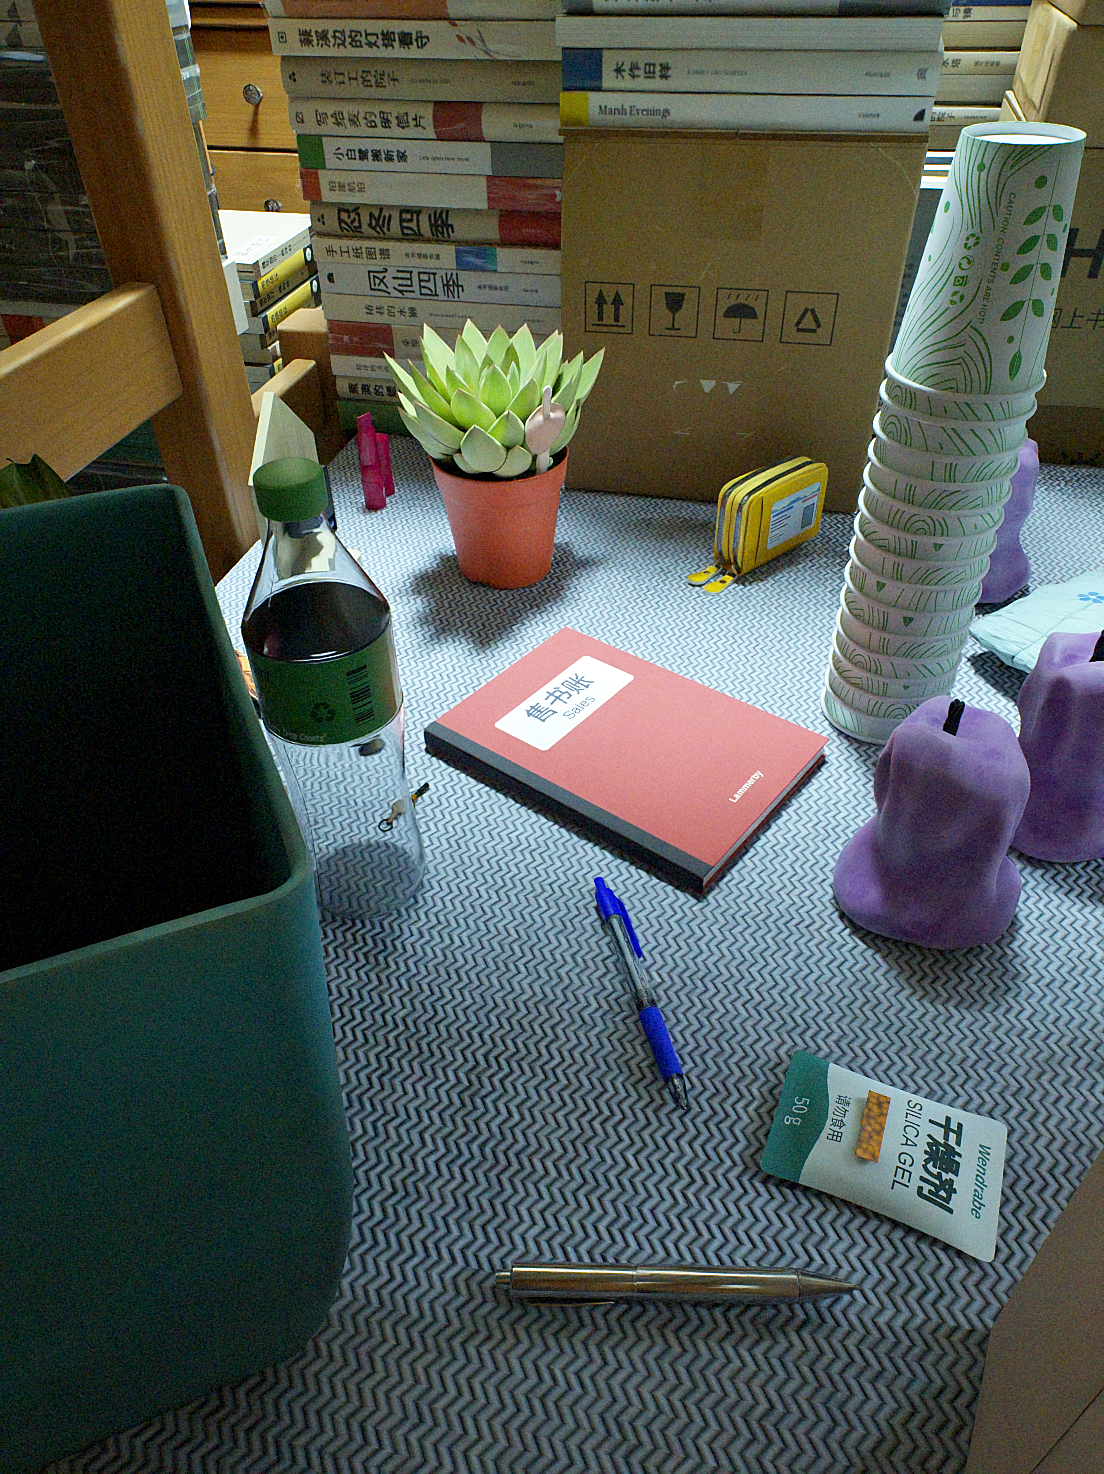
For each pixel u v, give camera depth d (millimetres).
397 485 958
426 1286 414
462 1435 374
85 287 929
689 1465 366
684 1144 457
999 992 515
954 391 518
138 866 416
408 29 804
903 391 539
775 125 735
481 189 875
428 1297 410
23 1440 322
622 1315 404
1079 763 550
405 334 974
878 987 519
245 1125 244
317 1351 396
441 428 696
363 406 1030
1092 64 774
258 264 1112
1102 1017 503
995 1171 442
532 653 721
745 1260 419
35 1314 261
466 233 905
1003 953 533
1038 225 474
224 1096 233
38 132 821
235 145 1915
